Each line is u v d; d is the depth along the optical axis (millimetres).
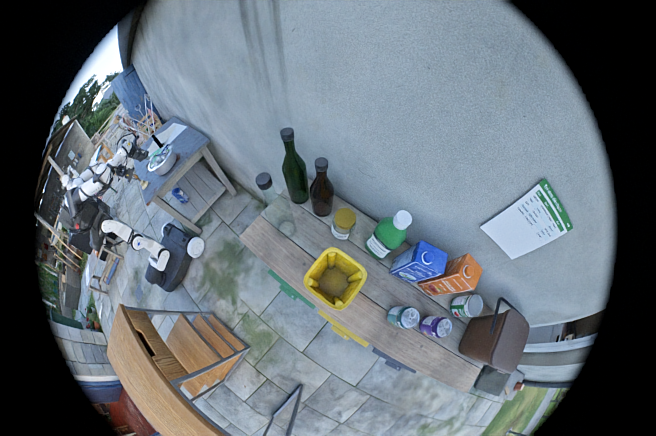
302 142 545
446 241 452
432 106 221
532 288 261
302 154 603
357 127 368
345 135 412
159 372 341
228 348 992
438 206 385
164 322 1209
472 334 411
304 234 611
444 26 91
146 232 1599
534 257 223
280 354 1206
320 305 521
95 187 345
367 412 974
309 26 195
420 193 398
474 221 329
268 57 307
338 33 191
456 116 204
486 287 438
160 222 1655
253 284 1431
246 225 1645
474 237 359
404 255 476
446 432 702
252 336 1255
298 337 1270
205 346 806
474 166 244
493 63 88
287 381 1109
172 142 1110
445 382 389
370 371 1148
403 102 251
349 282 514
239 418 888
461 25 71
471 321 462
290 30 215
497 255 328
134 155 627
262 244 595
